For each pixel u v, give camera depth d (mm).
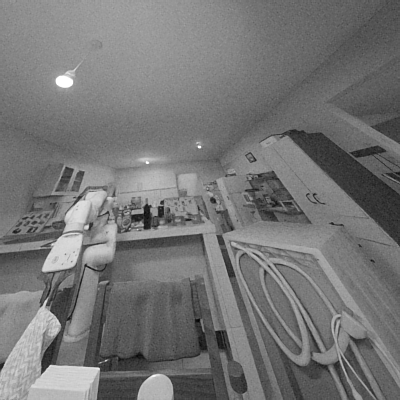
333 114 1402
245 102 1945
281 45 1199
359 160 1269
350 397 510
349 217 1100
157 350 404
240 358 800
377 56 1060
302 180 1452
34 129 2091
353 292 598
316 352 592
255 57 1285
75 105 1673
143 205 4216
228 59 1279
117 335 435
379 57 1051
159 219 1453
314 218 1396
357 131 1247
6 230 1691
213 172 4780
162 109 1917
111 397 367
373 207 1025
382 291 703
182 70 1345
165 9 893
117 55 1146
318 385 564
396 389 460
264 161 2591
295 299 651
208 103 1886
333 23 1069
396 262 892
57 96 1510
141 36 1029
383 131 1966
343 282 609
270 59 1321
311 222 1436
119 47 1088
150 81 1435
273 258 783
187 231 1208
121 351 414
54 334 348
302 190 1473
